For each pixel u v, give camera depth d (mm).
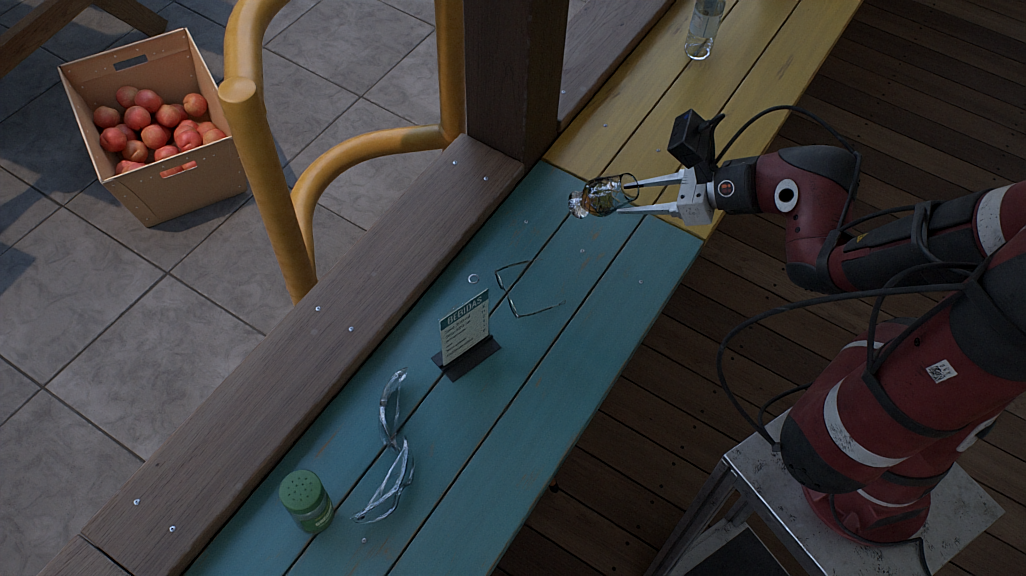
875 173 2975
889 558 1244
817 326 2603
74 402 2377
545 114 1592
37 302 2559
